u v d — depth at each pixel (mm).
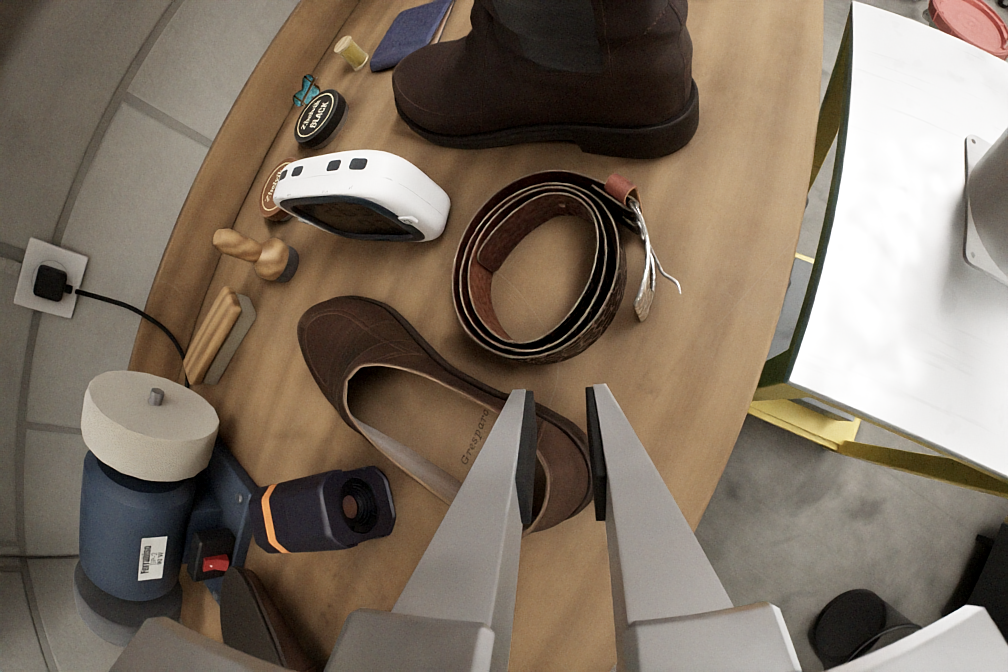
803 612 711
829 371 234
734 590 815
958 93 205
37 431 330
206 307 503
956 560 529
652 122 245
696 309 242
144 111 375
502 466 73
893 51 243
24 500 306
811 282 278
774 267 225
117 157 364
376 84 449
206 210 476
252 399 407
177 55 381
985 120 189
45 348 333
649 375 245
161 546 281
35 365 323
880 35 250
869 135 248
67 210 329
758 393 386
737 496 886
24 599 236
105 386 280
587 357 265
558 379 270
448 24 423
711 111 266
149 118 382
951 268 199
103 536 243
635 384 247
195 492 362
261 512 261
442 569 51
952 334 191
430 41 404
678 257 254
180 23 365
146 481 289
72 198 330
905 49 236
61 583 312
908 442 707
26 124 250
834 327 239
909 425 195
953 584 508
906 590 585
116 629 233
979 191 177
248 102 472
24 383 311
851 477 762
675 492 219
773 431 889
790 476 839
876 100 248
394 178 263
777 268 224
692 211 257
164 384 355
